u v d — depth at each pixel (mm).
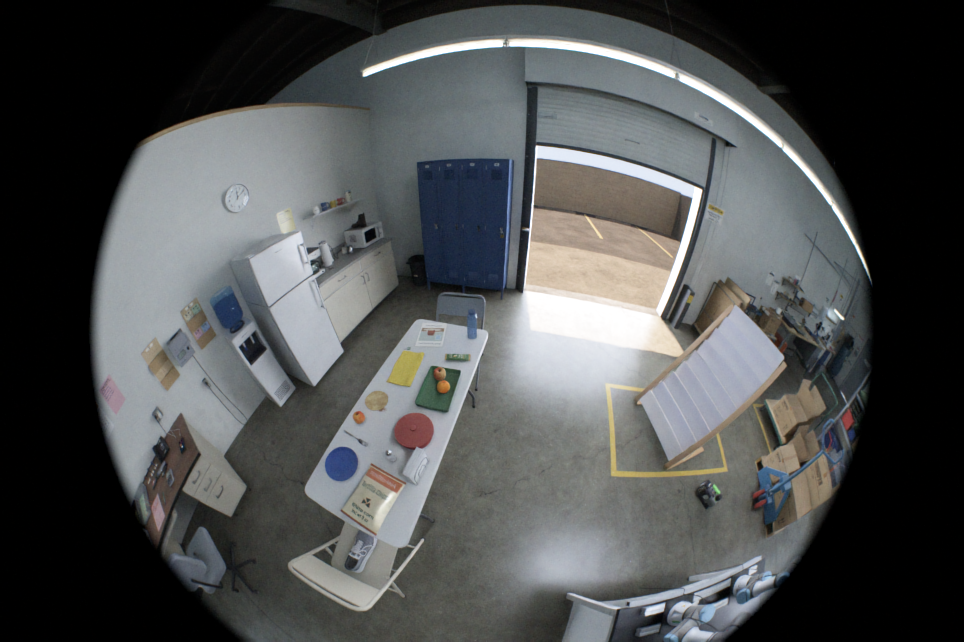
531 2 862
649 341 2845
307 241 2328
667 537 998
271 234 1783
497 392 2266
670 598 323
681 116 1308
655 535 1048
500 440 1871
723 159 1443
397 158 2874
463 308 2167
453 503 1444
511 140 2437
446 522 1324
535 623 686
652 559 894
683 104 1183
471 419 2031
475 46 831
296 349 1866
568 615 701
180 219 667
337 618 548
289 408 1933
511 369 2499
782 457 783
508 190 2567
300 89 1969
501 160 2347
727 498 1029
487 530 1285
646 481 1440
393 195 3283
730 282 2354
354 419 1127
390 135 2638
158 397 596
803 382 1056
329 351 2345
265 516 1014
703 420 1304
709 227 2190
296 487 1325
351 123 2209
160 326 663
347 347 2710
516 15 1101
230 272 1393
